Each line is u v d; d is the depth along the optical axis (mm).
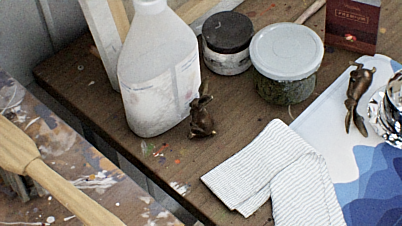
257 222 864
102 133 961
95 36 926
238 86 982
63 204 733
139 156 925
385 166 898
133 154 928
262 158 896
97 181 812
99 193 803
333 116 944
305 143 897
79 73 1008
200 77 994
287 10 1058
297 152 891
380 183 884
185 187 896
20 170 752
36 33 1001
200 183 899
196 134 936
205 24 977
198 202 883
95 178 814
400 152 908
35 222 786
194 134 936
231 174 894
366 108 949
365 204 869
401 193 875
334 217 856
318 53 913
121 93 902
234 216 870
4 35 963
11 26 963
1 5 932
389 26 1031
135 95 874
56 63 1020
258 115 953
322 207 860
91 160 828
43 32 1010
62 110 1131
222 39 961
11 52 988
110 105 974
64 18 1024
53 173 745
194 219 1681
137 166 941
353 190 881
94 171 819
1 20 945
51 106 1107
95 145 1117
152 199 796
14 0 942
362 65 956
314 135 929
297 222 852
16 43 985
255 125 945
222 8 1043
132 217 784
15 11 953
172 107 918
